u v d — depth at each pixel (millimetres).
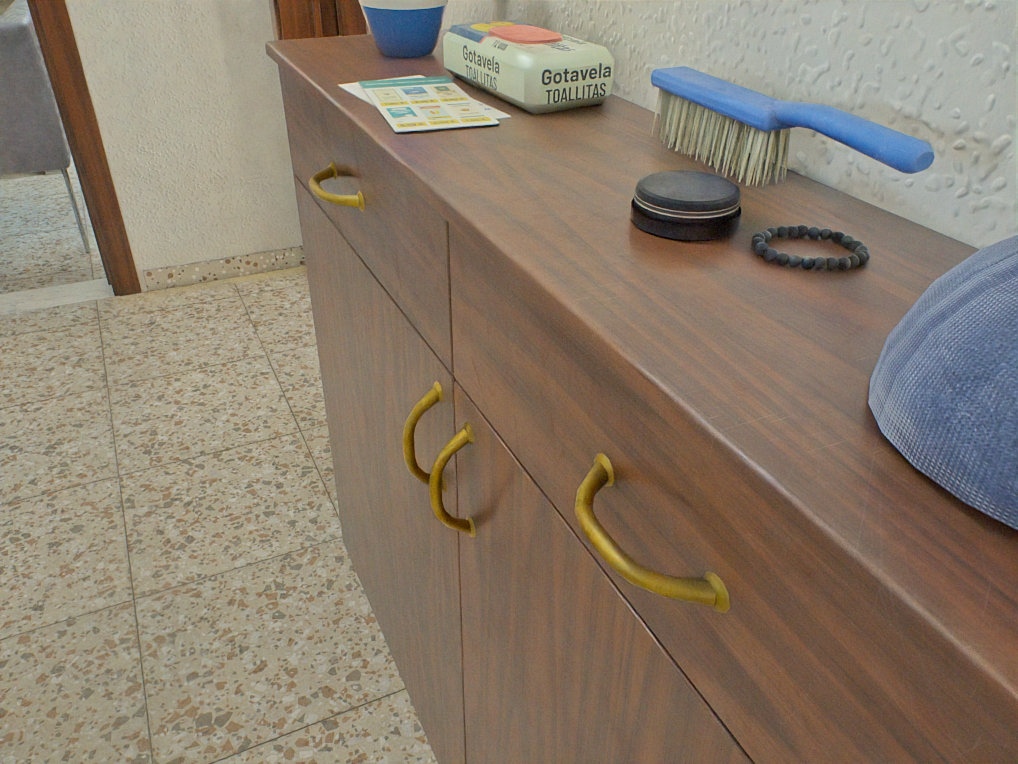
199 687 1397
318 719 1347
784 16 665
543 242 557
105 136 2383
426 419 857
